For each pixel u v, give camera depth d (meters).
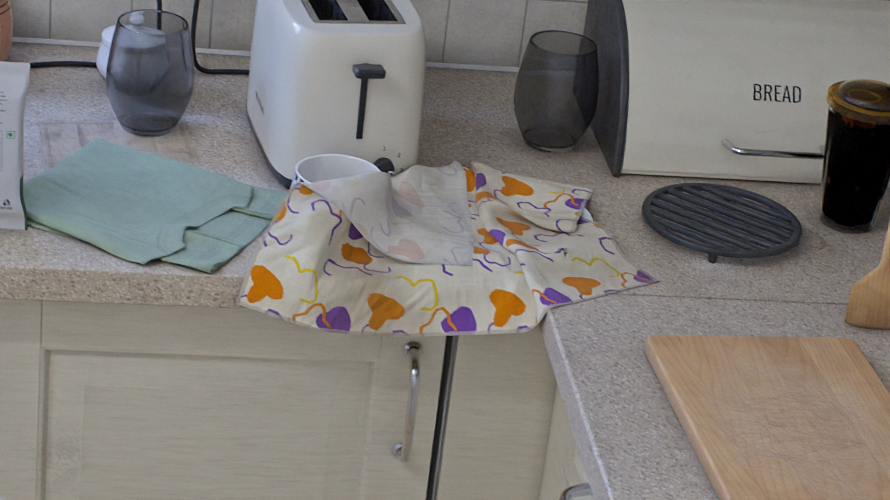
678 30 2.488
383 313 2.171
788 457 1.907
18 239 2.162
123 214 2.218
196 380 2.243
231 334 2.218
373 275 2.172
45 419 2.245
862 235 2.401
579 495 2.060
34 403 2.229
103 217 2.206
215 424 2.268
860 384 2.046
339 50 2.262
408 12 2.341
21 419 2.236
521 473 2.341
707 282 2.249
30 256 2.131
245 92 2.576
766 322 2.181
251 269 2.146
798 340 2.114
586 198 2.374
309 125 2.292
